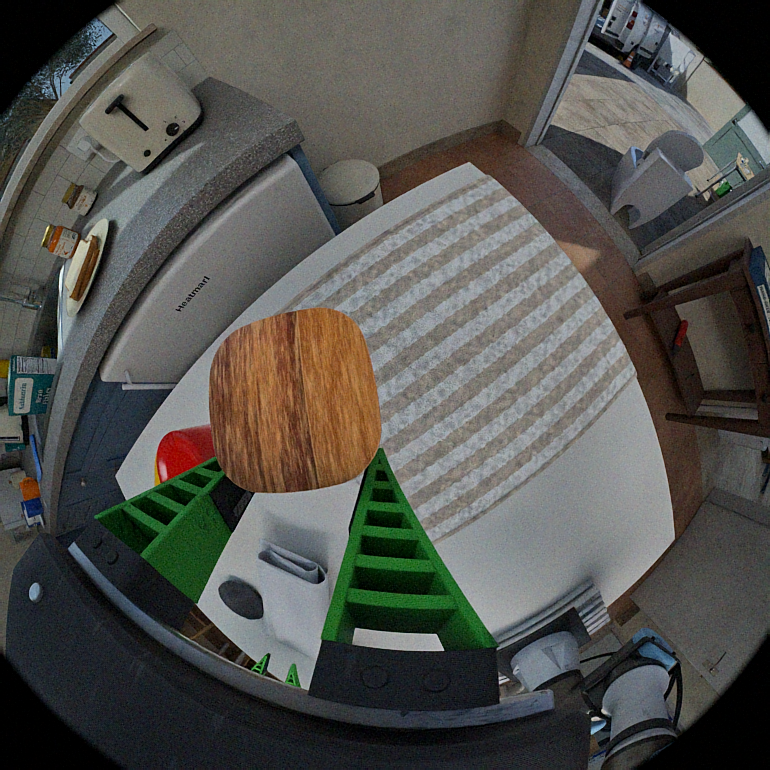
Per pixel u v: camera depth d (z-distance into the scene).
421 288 0.304
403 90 0.594
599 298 0.964
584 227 0.964
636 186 0.628
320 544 0.323
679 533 0.816
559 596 0.275
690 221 0.449
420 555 0.055
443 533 0.299
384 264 0.310
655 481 0.255
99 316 0.233
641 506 0.259
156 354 0.399
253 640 0.346
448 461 0.300
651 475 0.258
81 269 0.208
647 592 0.742
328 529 0.322
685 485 0.836
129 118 0.112
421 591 0.052
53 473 0.291
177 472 0.157
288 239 0.407
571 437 0.279
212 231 0.283
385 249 0.310
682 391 0.711
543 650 0.208
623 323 0.943
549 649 0.207
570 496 0.281
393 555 0.060
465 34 0.319
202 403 0.347
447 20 0.250
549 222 0.994
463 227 0.297
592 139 0.908
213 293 0.395
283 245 0.413
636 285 0.922
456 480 0.298
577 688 0.106
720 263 0.318
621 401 0.271
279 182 0.281
